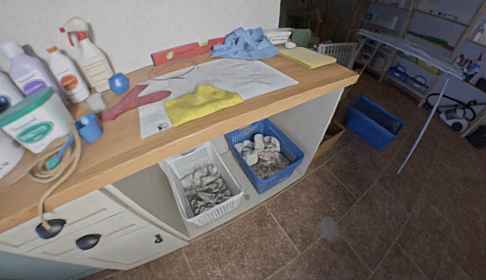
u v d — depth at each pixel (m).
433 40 1.351
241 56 0.551
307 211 1.002
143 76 0.510
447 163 1.130
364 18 2.107
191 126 0.312
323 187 1.115
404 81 1.987
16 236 0.205
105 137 0.301
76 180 0.225
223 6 0.586
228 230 0.943
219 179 1.007
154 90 0.426
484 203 0.762
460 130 1.380
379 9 1.944
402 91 2.203
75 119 0.360
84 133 0.265
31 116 0.221
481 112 1.177
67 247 0.330
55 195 0.201
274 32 0.641
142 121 0.330
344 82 0.469
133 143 0.285
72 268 0.494
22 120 0.211
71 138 0.240
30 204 0.181
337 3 2.541
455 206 0.821
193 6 0.533
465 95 1.330
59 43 0.356
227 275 0.759
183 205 0.769
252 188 1.018
